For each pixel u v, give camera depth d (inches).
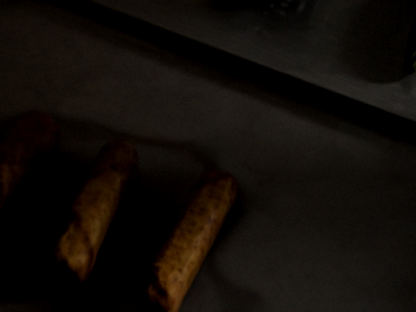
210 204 22.12
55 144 24.04
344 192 23.74
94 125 25.07
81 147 24.55
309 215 23.23
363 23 28.23
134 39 27.28
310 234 22.85
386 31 28.01
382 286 21.92
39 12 28.00
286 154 24.54
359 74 26.79
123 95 25.83
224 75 26.40
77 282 21.31
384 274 22.14
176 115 25.38
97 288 21.71
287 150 24.63
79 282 21.36
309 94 25.67
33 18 27.82
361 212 23.33
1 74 26.25
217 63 26.51
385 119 24.97
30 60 26.65
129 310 21.35
